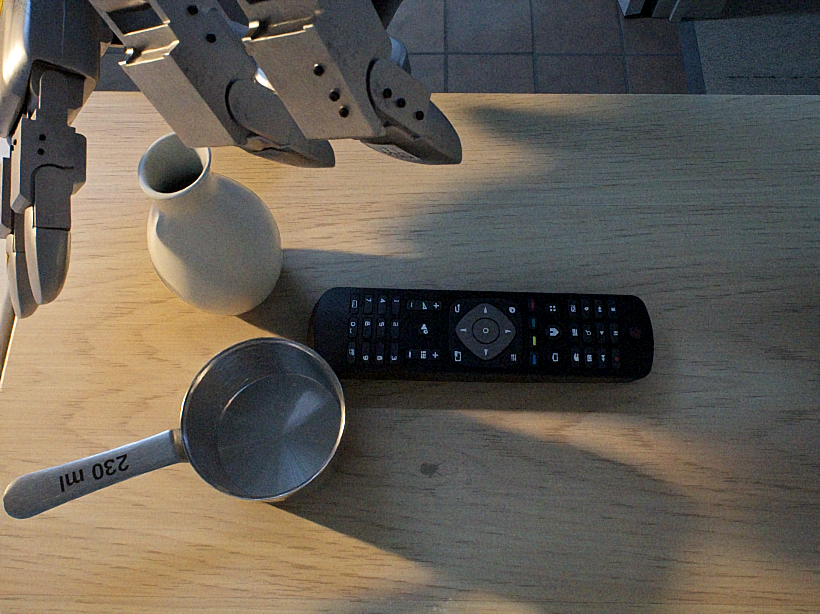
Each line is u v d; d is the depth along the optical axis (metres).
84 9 0.320
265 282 0.368
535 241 0.423
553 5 1.657
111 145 0.451
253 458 0.374
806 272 0.414
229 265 0.340
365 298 0.387
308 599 0.350
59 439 0.381
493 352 0.373
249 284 0.356
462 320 0.380
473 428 0.381
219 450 0.376
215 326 0.404
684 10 1.600
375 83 0.182
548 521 0.363
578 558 0.357
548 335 0.376
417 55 1.604
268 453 0.375
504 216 0.429
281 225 0.428
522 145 0.448
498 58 1.598
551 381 0.380
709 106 0.458
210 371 0.346
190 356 0.398
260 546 0.360
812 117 0.454
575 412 0.384
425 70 1.588
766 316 0.404
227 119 0.214
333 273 0.416
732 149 0.446
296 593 0.351
